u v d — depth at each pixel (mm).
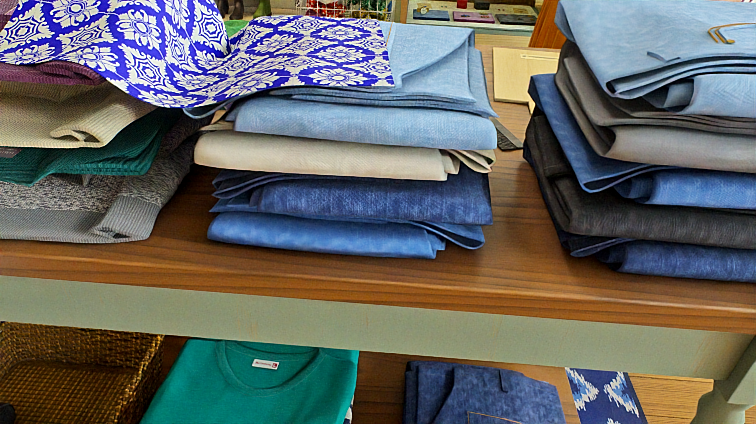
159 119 525
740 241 439
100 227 481
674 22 478
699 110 378
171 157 569
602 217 449
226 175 484
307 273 460
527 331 544
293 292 468
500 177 620
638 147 394
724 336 527
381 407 983
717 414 590
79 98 513
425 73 481
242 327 573
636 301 447
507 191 593
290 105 412
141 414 939
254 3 4090
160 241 491
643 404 1244
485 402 911
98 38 438
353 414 968
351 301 469
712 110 377
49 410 941
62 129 430
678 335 531
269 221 480
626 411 1219
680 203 425
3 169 474
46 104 497
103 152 480
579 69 543
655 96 409
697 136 396
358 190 448
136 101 480
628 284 463
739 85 367
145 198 521
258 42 544
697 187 416
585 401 1238
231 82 442
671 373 563
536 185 607
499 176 622
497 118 772
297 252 485
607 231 449
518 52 1049
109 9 467
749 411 1238
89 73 393
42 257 469
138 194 522
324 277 459
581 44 491
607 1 537
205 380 865
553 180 538
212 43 556
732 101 369
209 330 580
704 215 446
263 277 461
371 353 1092
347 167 427
